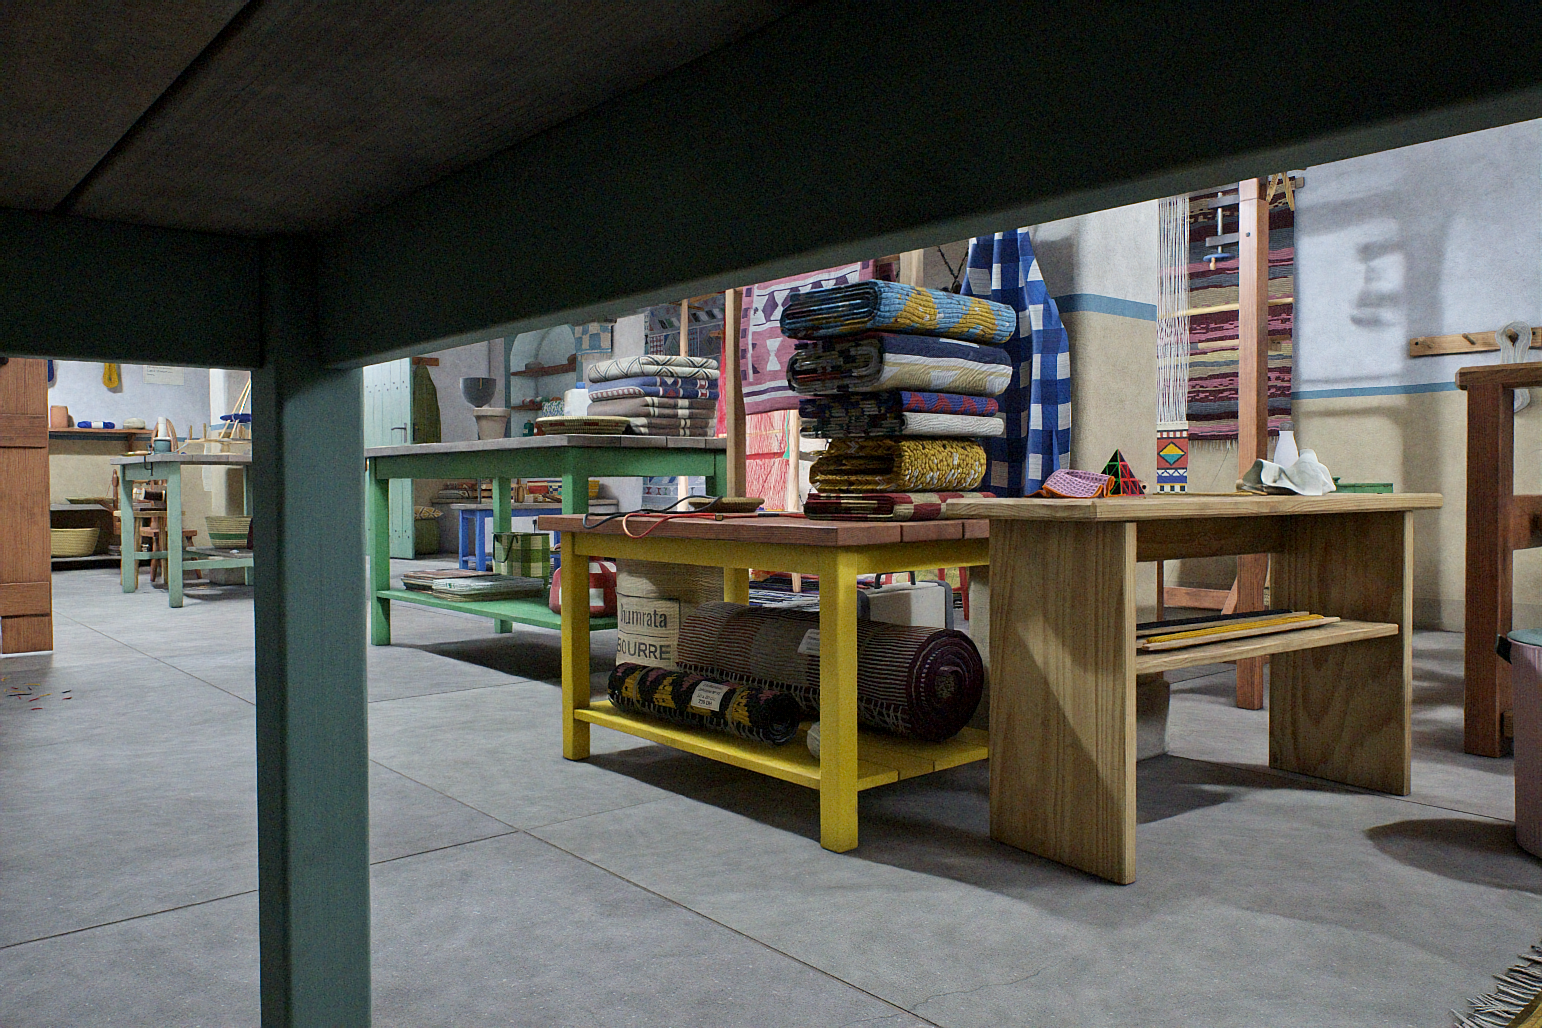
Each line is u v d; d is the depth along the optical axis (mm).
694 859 1775
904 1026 1229
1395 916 1528
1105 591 1661
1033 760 1781
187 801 2117
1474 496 2405
